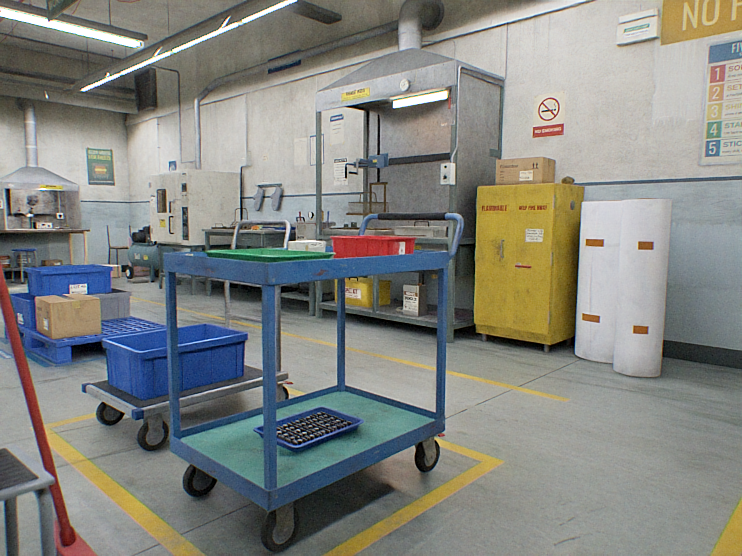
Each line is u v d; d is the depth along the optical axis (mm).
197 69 7560
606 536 1599
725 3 3342
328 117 5831
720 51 3378
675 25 3535
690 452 2186
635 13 3622
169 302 1719
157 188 6844
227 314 2846
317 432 1804
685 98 3529
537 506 1764
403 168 5110
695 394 2923
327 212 5377
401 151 5112
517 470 2018
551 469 2028
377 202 4859
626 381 3153
